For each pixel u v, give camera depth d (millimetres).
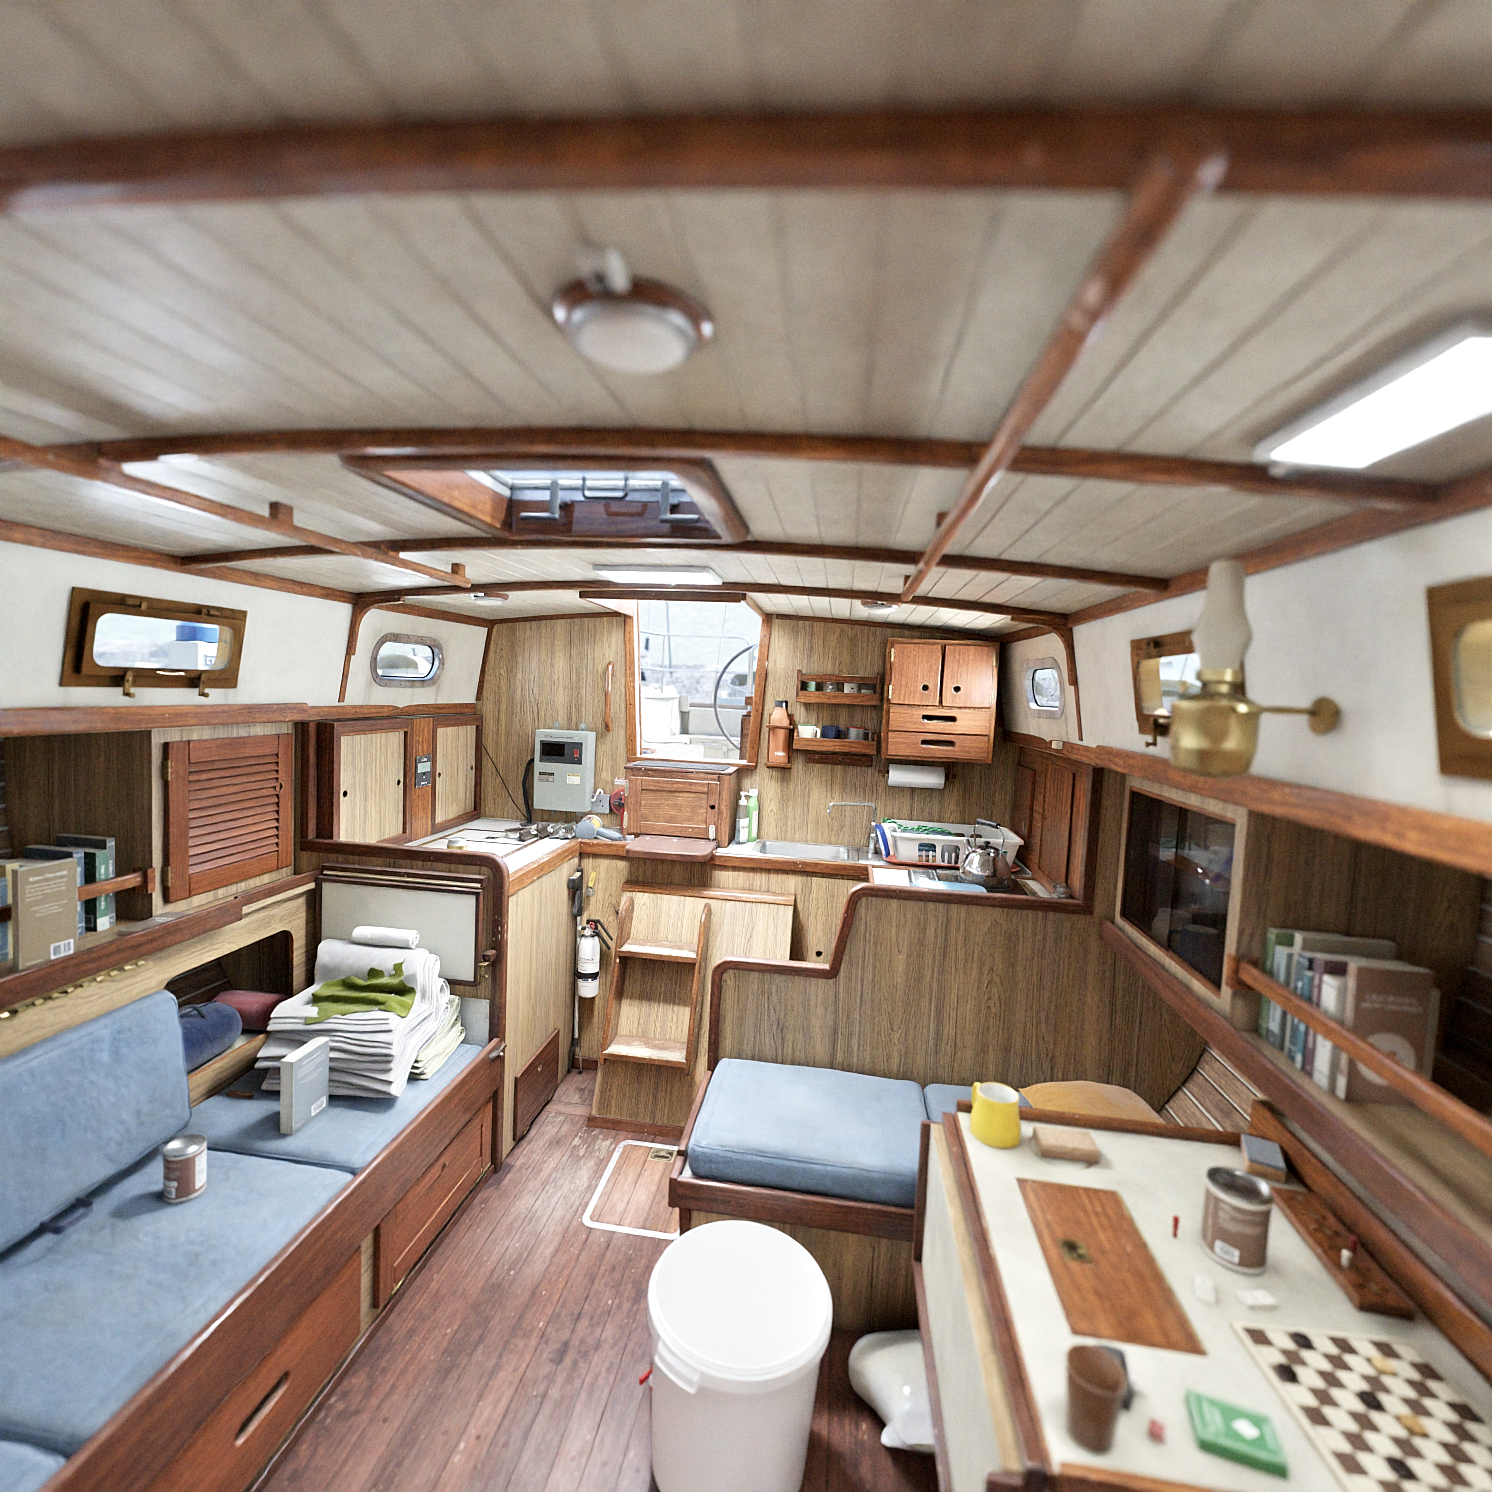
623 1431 1585
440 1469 1492
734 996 2245
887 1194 1741
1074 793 2406
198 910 2034
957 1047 2157
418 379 837
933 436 897
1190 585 1417
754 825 3205
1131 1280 1142
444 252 583
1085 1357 925
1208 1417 907
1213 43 347
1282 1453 867
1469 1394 975
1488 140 364
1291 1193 1336
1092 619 1977
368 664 2675
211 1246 1474
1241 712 1048
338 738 2451
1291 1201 1314
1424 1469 867
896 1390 1540
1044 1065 2124
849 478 1104
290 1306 1463
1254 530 1106
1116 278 441
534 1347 1775
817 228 515
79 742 1935
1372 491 839
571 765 3279
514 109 432
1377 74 353
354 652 2556
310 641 2365
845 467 1052
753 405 850
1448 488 815
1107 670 1948
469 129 437
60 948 1642
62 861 1636
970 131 398
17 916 1563
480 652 3386
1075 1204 1310
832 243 530
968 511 1001
